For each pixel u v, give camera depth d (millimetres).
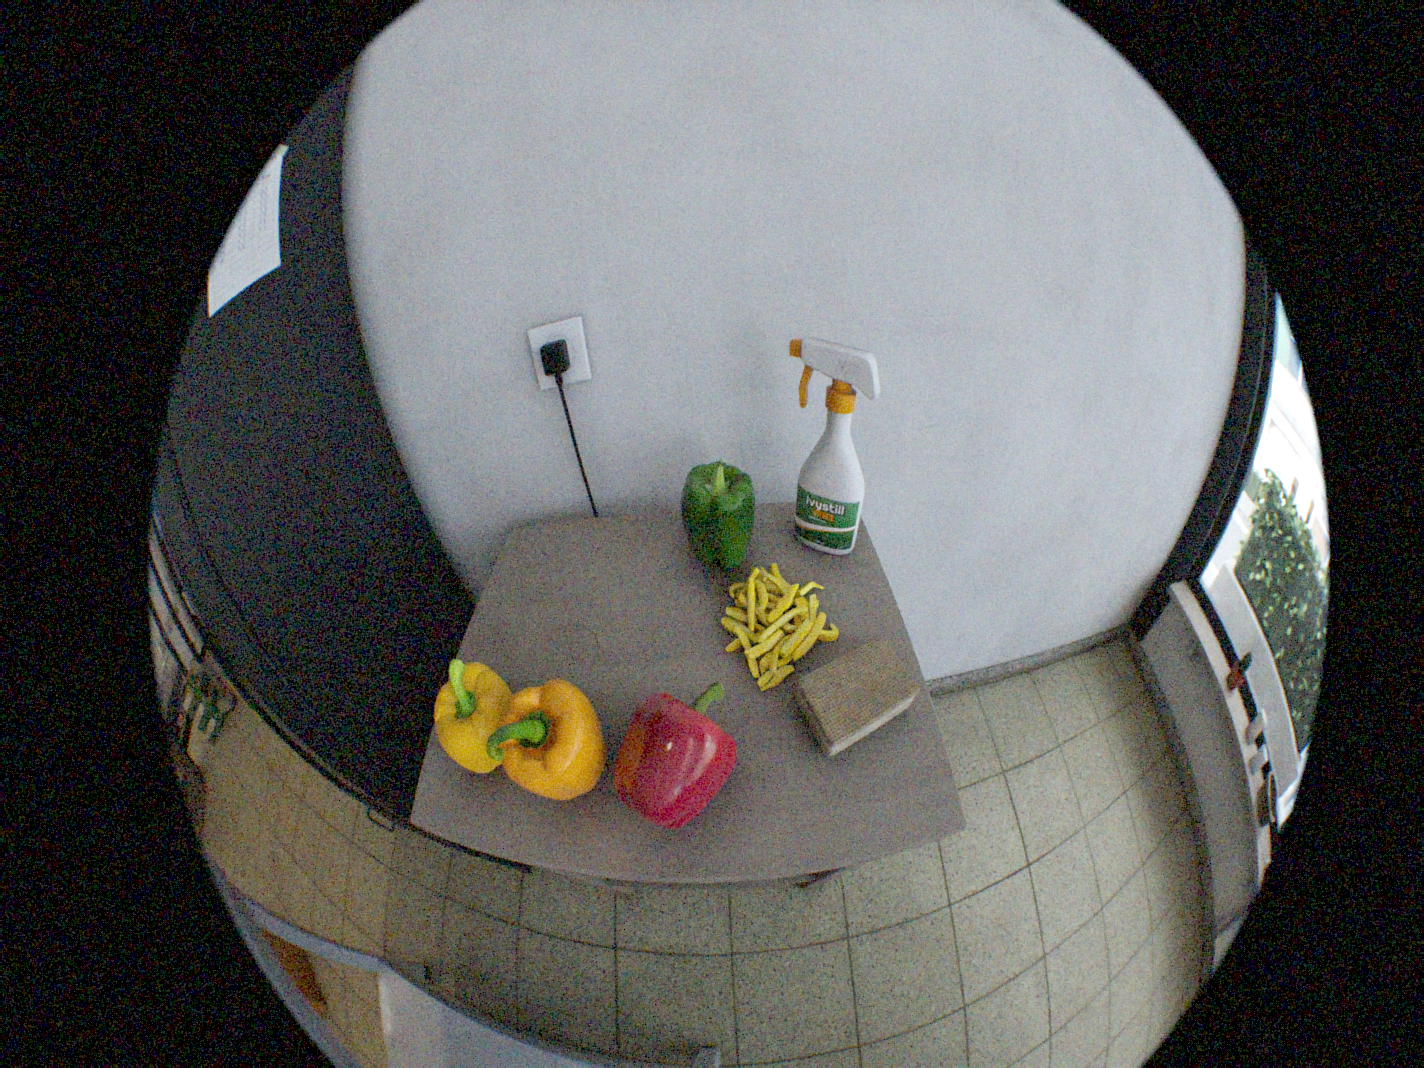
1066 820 722
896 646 368
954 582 782
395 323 333
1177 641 760
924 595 802
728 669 360
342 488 322
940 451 568
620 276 381
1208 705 512
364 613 372
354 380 313
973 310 410
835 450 382
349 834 636
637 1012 534
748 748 307
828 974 603
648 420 515
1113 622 1059
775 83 224
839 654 366
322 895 392
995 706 1043
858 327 441
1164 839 476
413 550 504
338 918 376
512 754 216
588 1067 304
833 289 408
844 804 269
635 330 430
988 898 650
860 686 307
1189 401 399
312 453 250
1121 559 794
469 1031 275
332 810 662
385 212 209
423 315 344
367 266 250
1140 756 748
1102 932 407
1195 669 628
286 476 202
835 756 297
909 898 707
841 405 351
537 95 189
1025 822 765
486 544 628
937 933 624
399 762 399
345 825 651
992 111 191
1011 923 576
